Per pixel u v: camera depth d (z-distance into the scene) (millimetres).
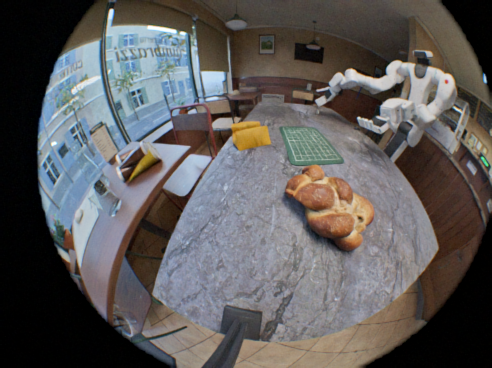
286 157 354
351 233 128
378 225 151
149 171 226
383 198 204
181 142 1103
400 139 426
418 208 129
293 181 214
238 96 1252
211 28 957
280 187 261
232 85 2281
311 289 87
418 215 112
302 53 1785
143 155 212
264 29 1529
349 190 165
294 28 1444
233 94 1424
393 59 1004
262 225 187
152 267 284
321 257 131
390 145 515
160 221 637
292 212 209
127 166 174
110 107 241
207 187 251
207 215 193
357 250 124
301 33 1504
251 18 1146
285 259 136
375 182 255
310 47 1551
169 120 960
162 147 332
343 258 120
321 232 141
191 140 1285
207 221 183
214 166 313
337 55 1673
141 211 137
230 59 1869
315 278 102
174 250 119
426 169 367
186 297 54
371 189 236
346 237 127
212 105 901
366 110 2362
